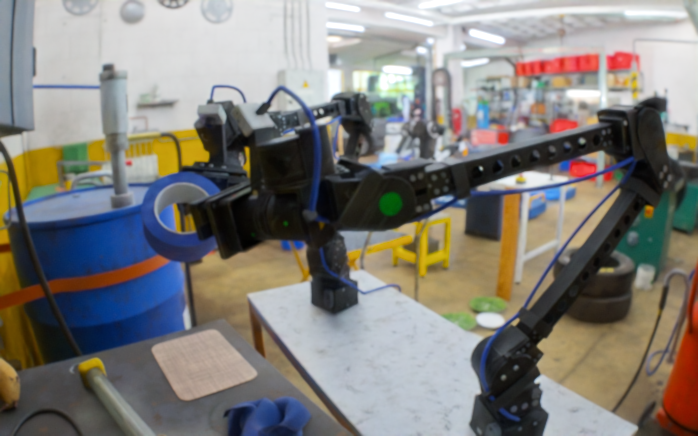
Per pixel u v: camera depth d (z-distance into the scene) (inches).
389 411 26.99
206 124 23.52
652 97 123.01
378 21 322.06
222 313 110.78
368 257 153.04
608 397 66.73
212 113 23.22
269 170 16.48
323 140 16.29
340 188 16.28
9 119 10.84
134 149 145.51
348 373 31.69
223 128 24.88
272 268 144.02
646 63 285.12
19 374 24.08
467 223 175.57
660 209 110.96
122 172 42.56
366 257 153.09
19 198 28.14
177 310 48.77
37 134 121.90
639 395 64.97
